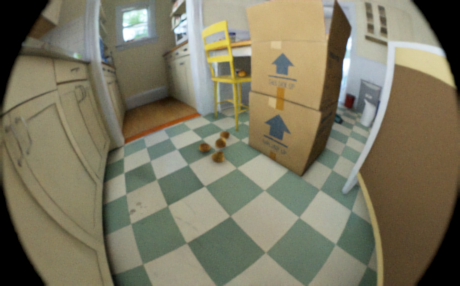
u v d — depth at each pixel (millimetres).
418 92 115
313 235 455
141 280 297
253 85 790
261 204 626
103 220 488
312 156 724
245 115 1536
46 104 175
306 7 314
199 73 1335
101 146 763
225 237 498
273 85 674
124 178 772
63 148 293
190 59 1385
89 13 336
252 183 740
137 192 684
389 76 248
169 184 746
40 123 146
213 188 723
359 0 727
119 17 1216
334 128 1242
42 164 142
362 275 215
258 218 565
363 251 307
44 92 151
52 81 195
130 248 406
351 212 494
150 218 555
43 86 137
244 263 401
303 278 312
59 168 238
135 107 2311
